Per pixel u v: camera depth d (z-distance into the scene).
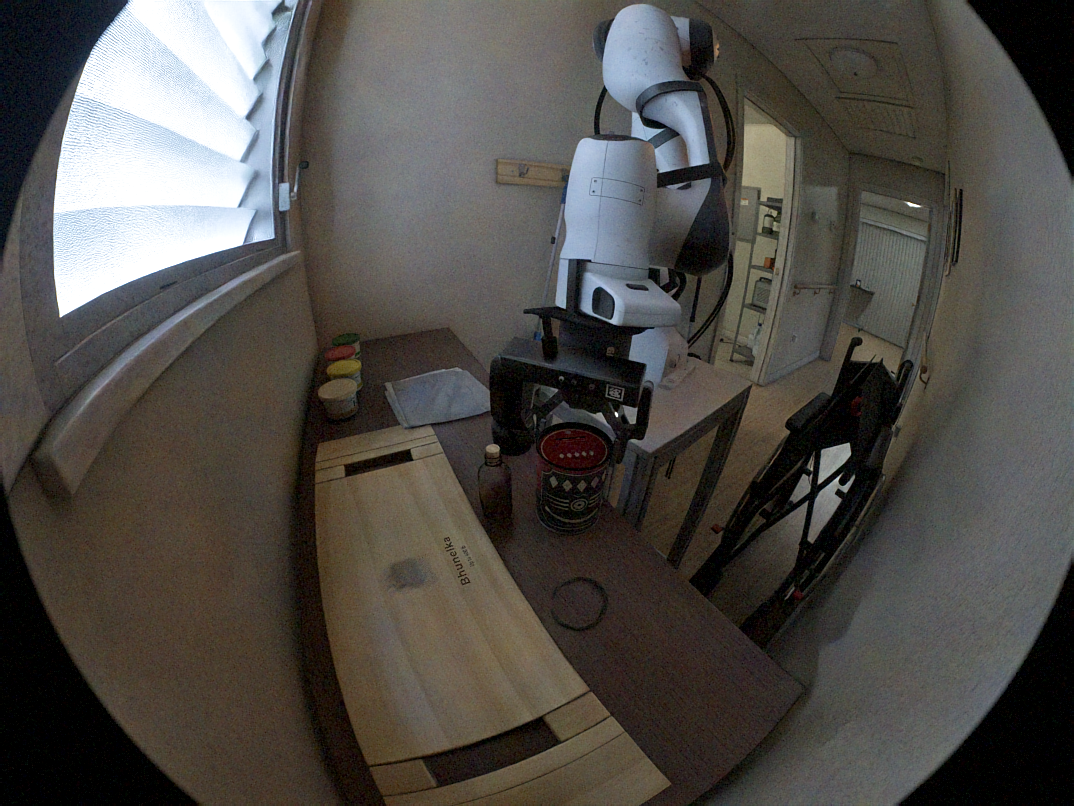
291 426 0.475
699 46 0.339
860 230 4.344
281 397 0.450
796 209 1.921
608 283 0.277
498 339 1.192
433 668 0.208
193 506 0.145
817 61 1.010
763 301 2.624
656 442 0.500
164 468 0.121
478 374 0.759
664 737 0.159
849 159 2.259
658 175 0.330
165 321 0.142
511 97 0.858
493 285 1.104
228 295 0.228
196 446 0.173
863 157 2.099
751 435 1.908
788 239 2.053
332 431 0.531
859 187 2.284
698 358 0.833
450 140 0.841
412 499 0.395
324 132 0.653
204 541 0.143
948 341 0.559
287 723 0.106
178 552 0.106
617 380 0.266
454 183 0.906
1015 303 0.107
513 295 1.154
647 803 0.099
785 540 1.165
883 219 3.865
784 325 2.376
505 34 0.739
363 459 0.453
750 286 3.219
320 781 0.075
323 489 0.386
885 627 0.154
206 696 0.053
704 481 0.814
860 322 4.799
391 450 0.478
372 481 0.414
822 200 2.115
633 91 0.329
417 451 0.482
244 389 0.302
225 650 0.101
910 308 3.768
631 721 0.178
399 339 0.945
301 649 0.211
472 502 0.422
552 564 0.342
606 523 0.398
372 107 0.688
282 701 0.123
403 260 0.928
